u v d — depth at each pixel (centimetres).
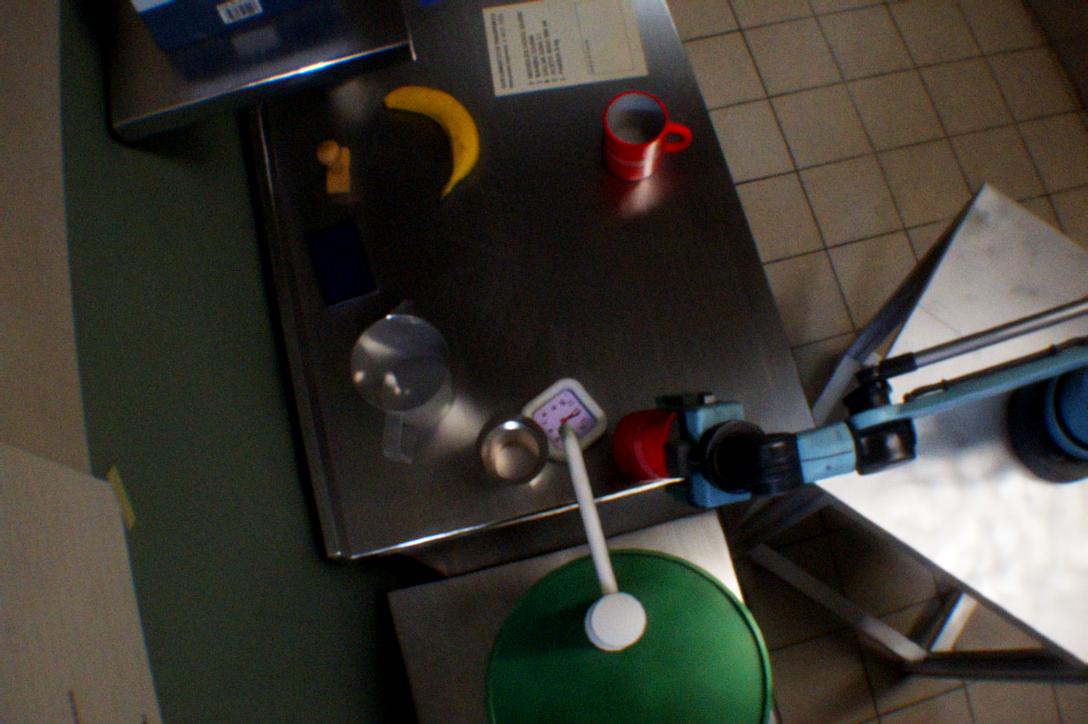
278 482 106.4
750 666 99.3
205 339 92.2
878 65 234.2
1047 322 79.4
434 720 139.3
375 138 134.1
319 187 132.4
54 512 51.4
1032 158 226.2
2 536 44.8
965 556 116.8
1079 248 127.6
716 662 99.6
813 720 193.0
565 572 102.8
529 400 123.2
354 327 126.7
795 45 236.3
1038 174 225.1
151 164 86.9
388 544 118.9
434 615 143.6
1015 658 140.9
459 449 121.8
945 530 117.9
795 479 84.9
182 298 87.8
